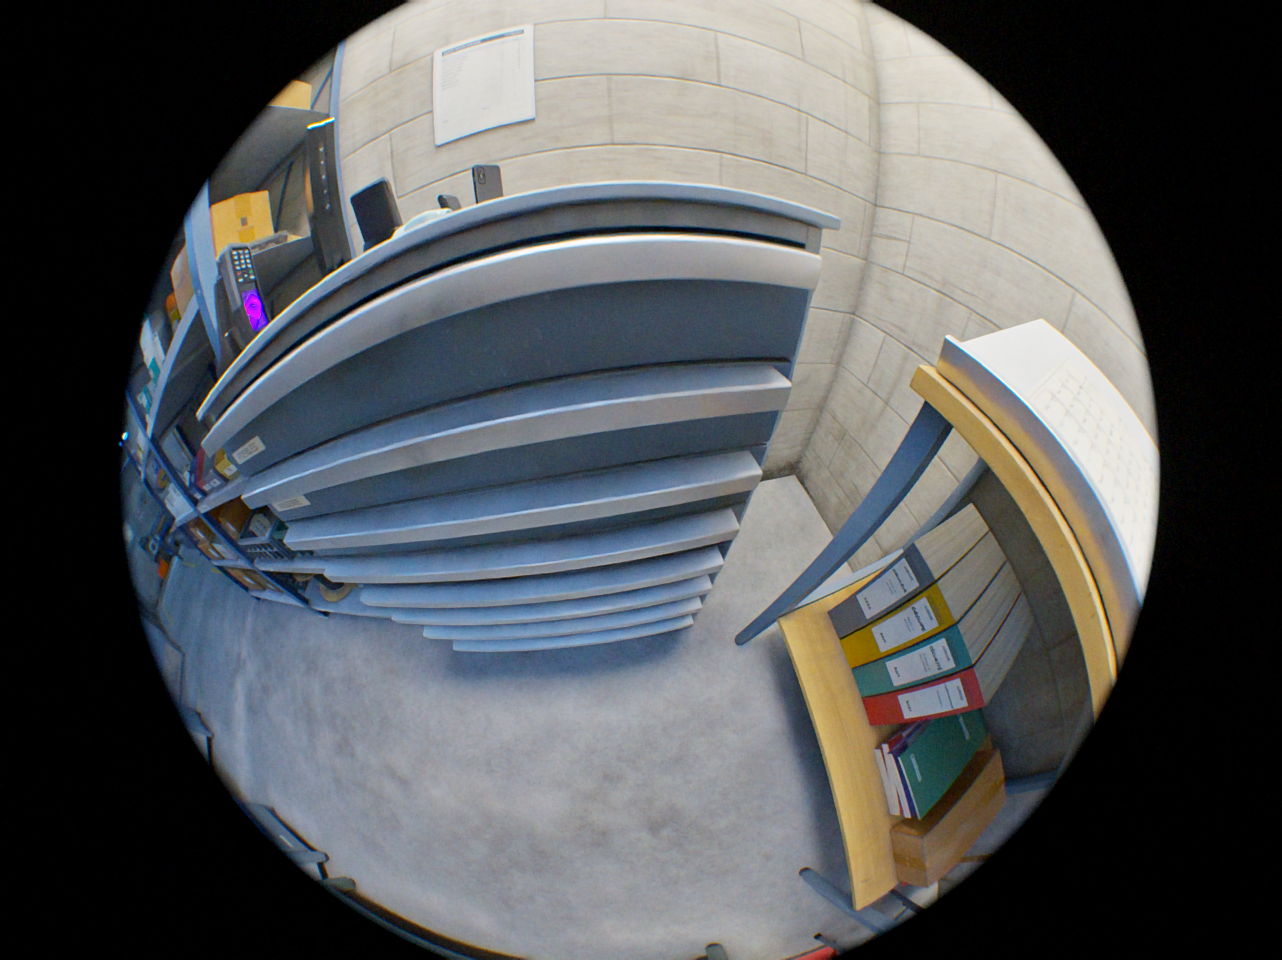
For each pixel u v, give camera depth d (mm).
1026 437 84
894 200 374
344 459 162
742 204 128
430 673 709
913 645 296
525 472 259
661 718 668
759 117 304
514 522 254
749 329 197
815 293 679
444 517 243
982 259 221
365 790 279
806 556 1016
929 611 273
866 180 389
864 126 247
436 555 319
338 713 469
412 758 463
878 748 288
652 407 194
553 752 583
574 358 192
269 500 153
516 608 462
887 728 319
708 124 331
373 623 795
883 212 435
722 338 200
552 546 333
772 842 313
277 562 448
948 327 408
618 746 608
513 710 668
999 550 264
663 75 225
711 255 127
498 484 268
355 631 749
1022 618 158
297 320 105
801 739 560
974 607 219
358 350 114
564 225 139
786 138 341
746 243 124
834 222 132
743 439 281
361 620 791
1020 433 90
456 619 436
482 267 110
